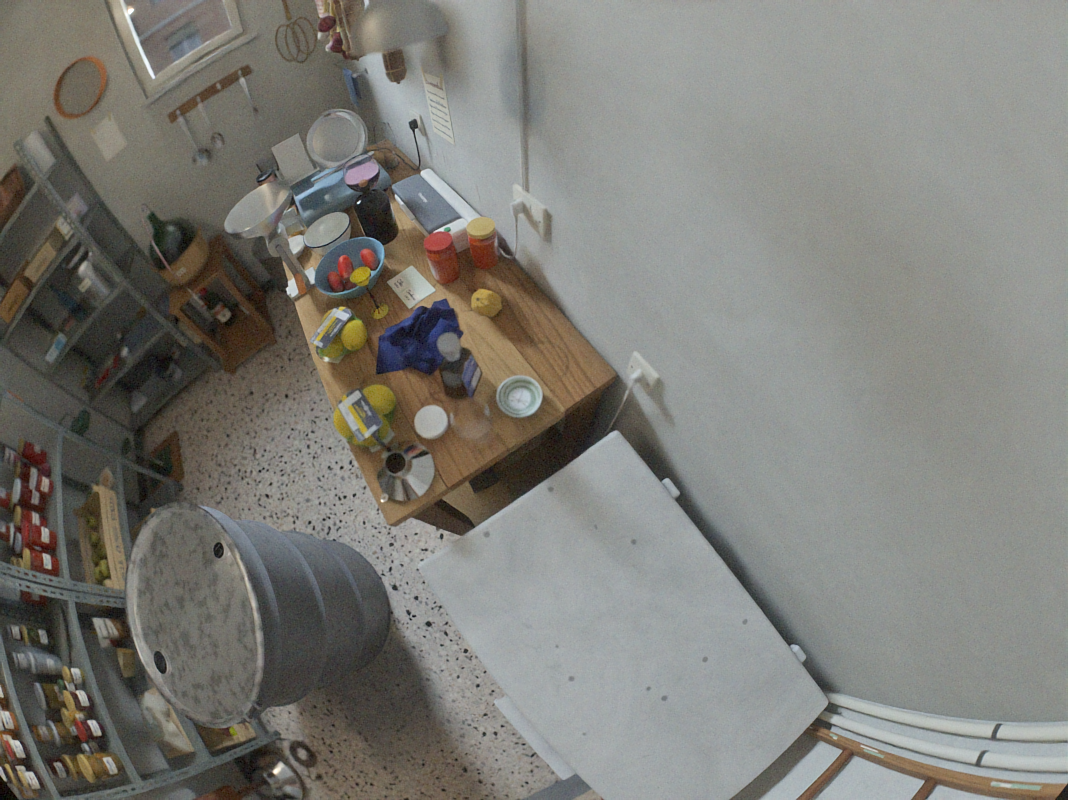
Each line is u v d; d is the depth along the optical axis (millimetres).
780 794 396
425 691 1195
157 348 1734
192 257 1338
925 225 188
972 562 218
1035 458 132
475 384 816
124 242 1155
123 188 971
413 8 306
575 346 883
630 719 544
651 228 516
